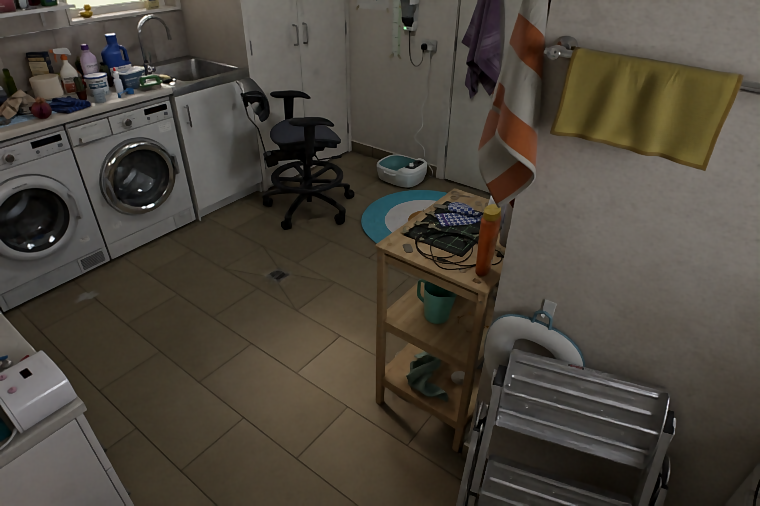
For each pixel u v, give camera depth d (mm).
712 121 794
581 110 925
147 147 2715
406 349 2061
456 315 1782
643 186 996
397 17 3421
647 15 856
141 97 2594
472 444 1303
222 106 3039
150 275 2737
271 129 3126
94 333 2339
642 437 1209
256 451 1833
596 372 1201
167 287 2648
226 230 3148
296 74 3446
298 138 2943
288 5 3171
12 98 2303
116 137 2595
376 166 4008
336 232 3147
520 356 1280
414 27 3336
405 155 3945
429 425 1945
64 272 2619
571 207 1115
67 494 1089
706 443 1169
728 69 818
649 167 972
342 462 1803
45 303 2514
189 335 2344
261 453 1826
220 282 2694
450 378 1932
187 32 3313
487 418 1283
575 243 1150
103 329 2363
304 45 3409
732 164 879
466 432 1919
